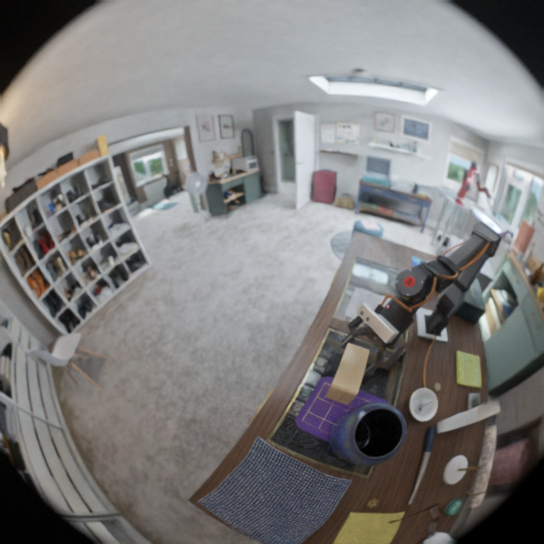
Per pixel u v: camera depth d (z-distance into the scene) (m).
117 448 0.659
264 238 2.907
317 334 0.603
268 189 4.870
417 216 3.167
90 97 0.538
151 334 1.604
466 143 1.681
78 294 1.540
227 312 1.821
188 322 1.731
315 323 0.638
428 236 2.838
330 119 2.967
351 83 1.774
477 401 0.261
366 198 3.369
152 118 1.862
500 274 1.043
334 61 0.931
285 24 0.417
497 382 0.606
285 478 0.263
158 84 0.991
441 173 2.407
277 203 4.158
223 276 2.255
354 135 2.956
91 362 1.242
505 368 0.582
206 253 2.688
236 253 2.629
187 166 5.409
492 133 0.913
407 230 3.008
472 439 0.177
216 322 1.729
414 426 0.307
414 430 0.297
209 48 0.628
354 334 0.390
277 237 2.908
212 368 1.360
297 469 0.282
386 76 0.987
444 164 2.258
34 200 0.792
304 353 0.553
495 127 0.689
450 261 0.286
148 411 1.003
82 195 1.321
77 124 0.818
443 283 0.284
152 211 4.887
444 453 0.197
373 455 0.243
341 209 3.761
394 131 2.472
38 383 0.610
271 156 4.207
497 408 0.135
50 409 0.518
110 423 0.818
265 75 1.391
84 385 1.014
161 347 1.495
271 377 1.297
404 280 0.301
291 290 2.011
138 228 3.922
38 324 1.098
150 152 4.857
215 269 2.373
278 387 0.472
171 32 0.300
